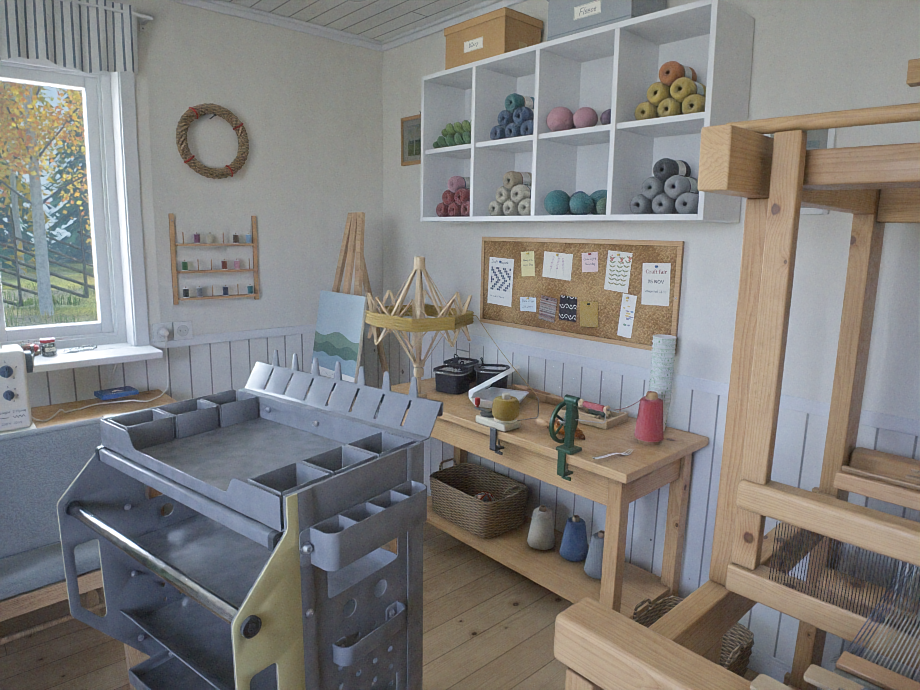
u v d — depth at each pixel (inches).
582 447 76.47
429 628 88.31
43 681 74.80
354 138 125.25
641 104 75.41
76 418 87.73
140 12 95.63
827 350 69.89
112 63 92.20
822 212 68.17
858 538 36.94
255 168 112.24
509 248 105.15
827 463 64.63
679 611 43.97
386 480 45.45
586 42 80.53
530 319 103.25
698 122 70.88
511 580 101.26
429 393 101.36
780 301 39.60
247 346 116.10
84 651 80.80
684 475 81.25
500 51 89.94
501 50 89.77
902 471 61.02
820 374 70.72
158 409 55.69
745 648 68.74
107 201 101.09
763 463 41.48
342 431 54.29
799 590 40.31
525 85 98.54
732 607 47.48
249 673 36.77
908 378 64.06
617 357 91.66
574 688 35.29
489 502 96.19
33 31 84.60
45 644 81.78
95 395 94.57
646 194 76.23
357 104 124.57
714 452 81.61
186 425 54.80
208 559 52.88
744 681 30.28
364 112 125.94
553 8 82.02
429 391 102.65
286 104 114.43
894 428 65.30
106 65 90.85
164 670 58.59
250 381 64.05
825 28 66.31
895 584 38.43
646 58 79.06
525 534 99.33
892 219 58.56
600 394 94.66
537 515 93.50
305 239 121.11
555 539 97.79
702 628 43.94
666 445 77.60
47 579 66.32
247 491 39.74
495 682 77.52
